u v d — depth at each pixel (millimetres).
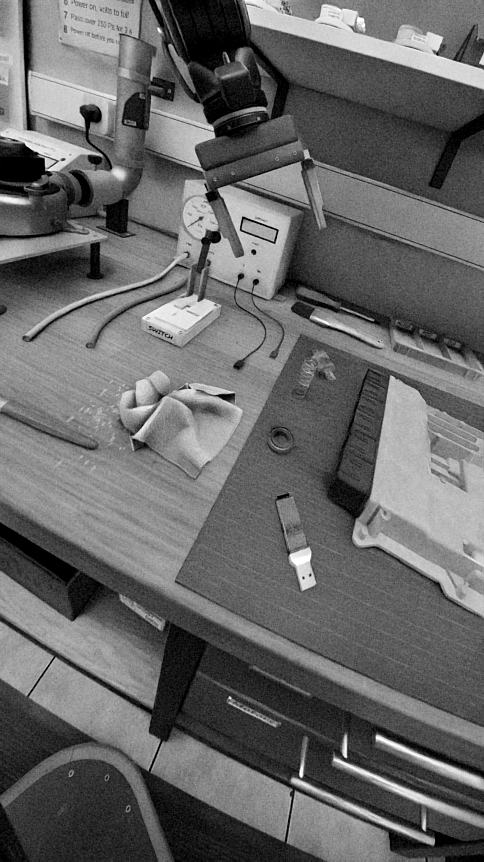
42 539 208
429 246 608
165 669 364
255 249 565
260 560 218
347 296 730
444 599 228
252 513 246
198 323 432
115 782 378
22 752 479
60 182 498
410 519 240
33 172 406
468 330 686
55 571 587
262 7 380
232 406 320
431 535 238
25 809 334
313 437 335
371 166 620
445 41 521
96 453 253
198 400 299
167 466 262
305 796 531
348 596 213
